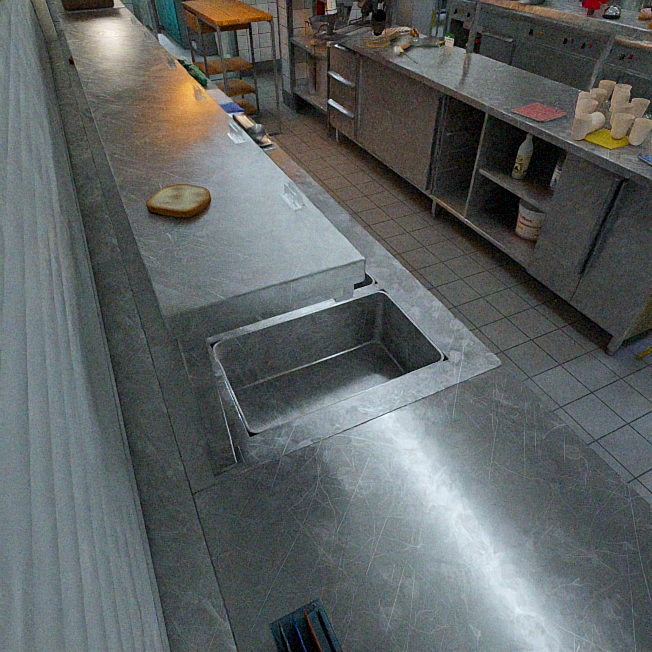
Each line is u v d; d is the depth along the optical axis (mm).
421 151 3244
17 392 434
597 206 2170
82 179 1913
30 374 500
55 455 491
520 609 766
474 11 3172
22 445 403
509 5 2754
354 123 3893
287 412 1302
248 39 5801
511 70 3026
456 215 3143
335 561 821
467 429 1020
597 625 748
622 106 2225
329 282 740
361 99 3780
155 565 818
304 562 820
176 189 893
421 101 3082
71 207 1459
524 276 2915
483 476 939
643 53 3399
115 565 575
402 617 758
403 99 3249
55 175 1344
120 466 825
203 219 834
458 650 725
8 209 647
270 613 763
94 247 1548
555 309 2685
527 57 4297
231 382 1336
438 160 3139
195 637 739
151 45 1772
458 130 3049
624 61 3533
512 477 937
